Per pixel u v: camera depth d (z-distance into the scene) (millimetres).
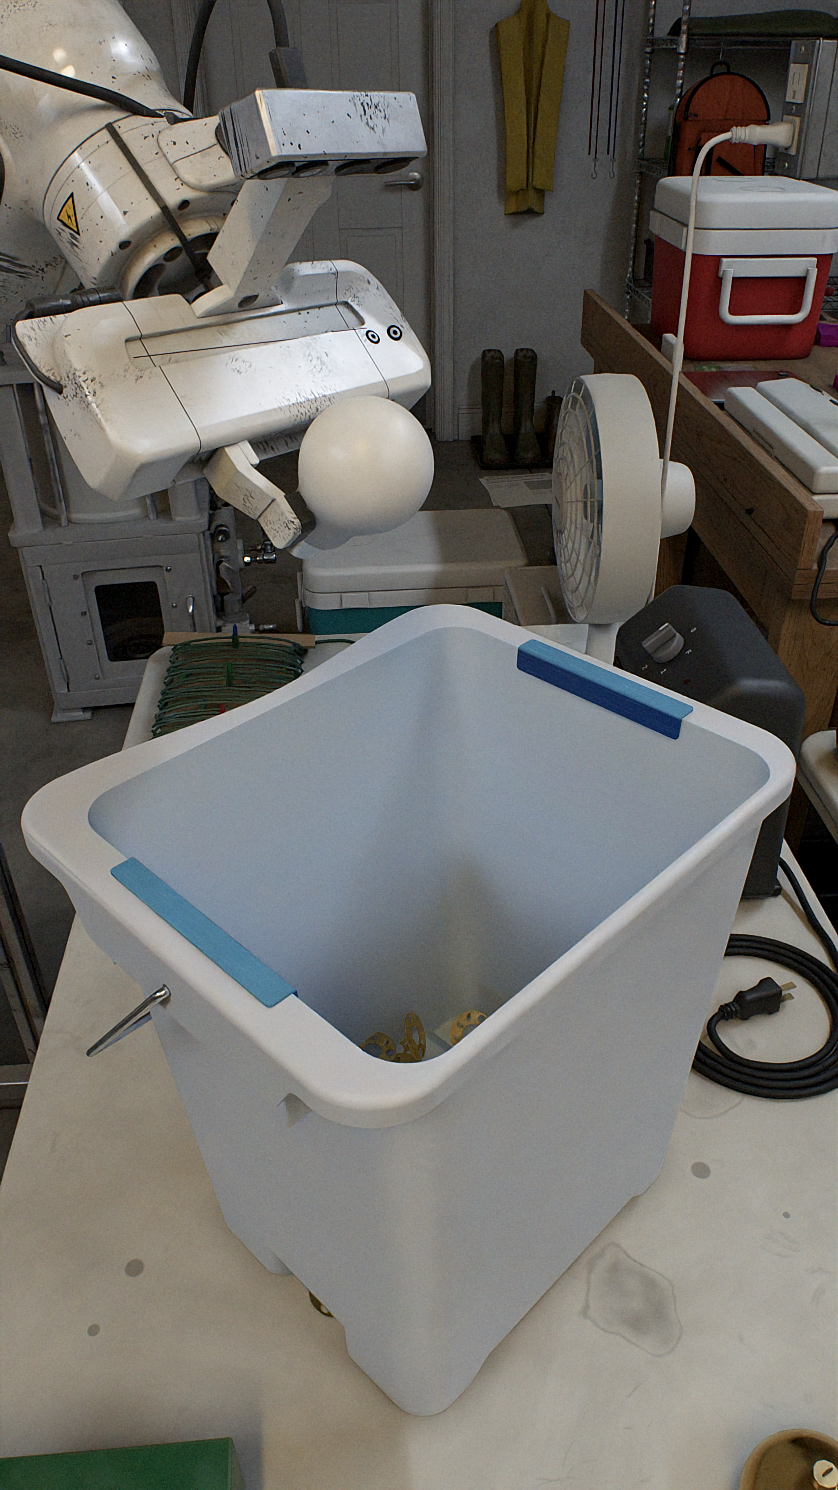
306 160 389
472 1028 833
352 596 2385
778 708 820
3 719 2611
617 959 479
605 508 1006
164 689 1211
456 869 771
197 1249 684
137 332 438
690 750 589
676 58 3619
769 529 1231
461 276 3989
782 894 959
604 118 3714
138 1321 645
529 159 3668
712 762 581
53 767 2435
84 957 907
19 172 474
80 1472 495
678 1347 627
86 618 2456
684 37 3179
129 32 468
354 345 514
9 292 524
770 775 539
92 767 554
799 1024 833
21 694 2709
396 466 440
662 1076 618
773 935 916
